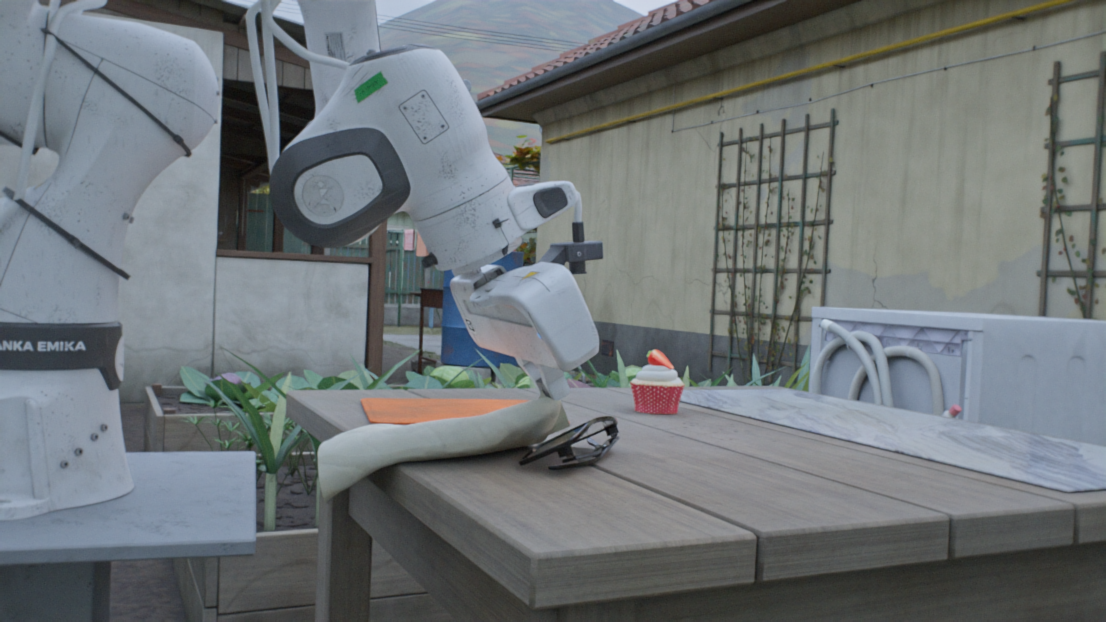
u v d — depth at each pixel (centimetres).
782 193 704.9
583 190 993.8
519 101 1011.7
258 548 215.1
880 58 619.6
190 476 85.8
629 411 121.2
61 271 73.0
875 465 90.0
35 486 71.0
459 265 76.6
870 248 623.4
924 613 77.1
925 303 580.9
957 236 560.6
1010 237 528.1
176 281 633.9
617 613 62.8
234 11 632.7
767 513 68.2
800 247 681.8
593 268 969.4
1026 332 213.3
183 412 419.5
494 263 662.5
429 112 72.8
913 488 79.8
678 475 80.8
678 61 812.0
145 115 75.2
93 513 71.6
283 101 843.2
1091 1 488.3
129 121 74.5
